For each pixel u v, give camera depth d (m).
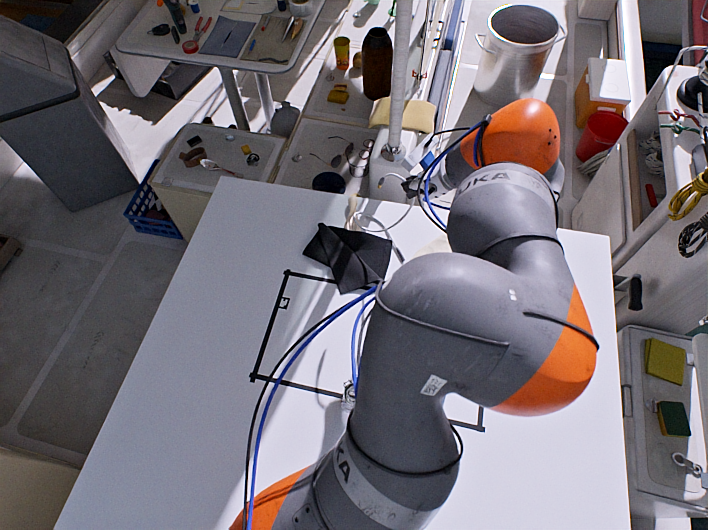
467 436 1.027
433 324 0.407
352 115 1.983
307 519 0.508
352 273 1.234
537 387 0.403
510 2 3.142
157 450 1.035
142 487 0.997
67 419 1.808
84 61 2.797
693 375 1.367
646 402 1.328
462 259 0.434
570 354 0.409
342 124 1.960
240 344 1.158
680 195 1.234
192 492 0.989
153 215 2.274
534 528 0.933
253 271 1.265
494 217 0.525
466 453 1.009
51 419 1.810
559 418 1.040
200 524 0.957
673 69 1.455
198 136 1.933
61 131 1.961
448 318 0.403
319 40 3.000
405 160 0.874
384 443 0.449
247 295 1.228
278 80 2.809
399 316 0.417
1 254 2.114
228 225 1.348
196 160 1.836
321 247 1.285
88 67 2.837
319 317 1.188
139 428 1.061
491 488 0.973
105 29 2.908
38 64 1.768
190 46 1.828
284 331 1.171
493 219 0.525
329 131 1.938
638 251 1.481
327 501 0.496
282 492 0.559
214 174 1.838
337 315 0.531
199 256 1.296
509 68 2.398
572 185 2.316
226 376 1.117
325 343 1.151
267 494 0.583
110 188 2.306
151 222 2.247
